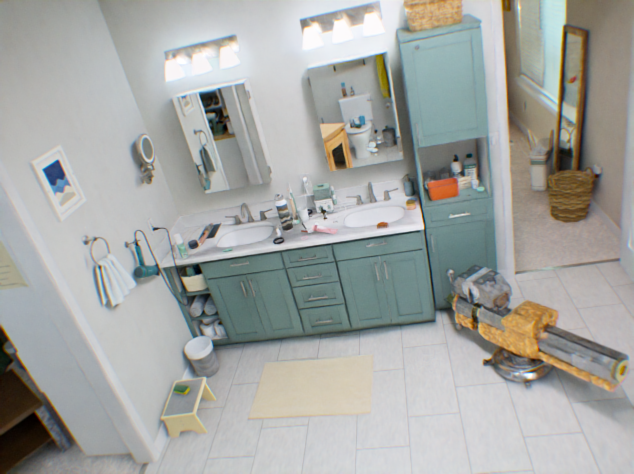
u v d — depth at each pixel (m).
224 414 3.297
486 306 3.071
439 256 3.428
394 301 3.454
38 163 2.438
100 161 2.977
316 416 3.105
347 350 3.584
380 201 3.560
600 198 4.297
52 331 2.712
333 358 3.527
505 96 3.222
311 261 3.360
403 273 3.345
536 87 5.798
